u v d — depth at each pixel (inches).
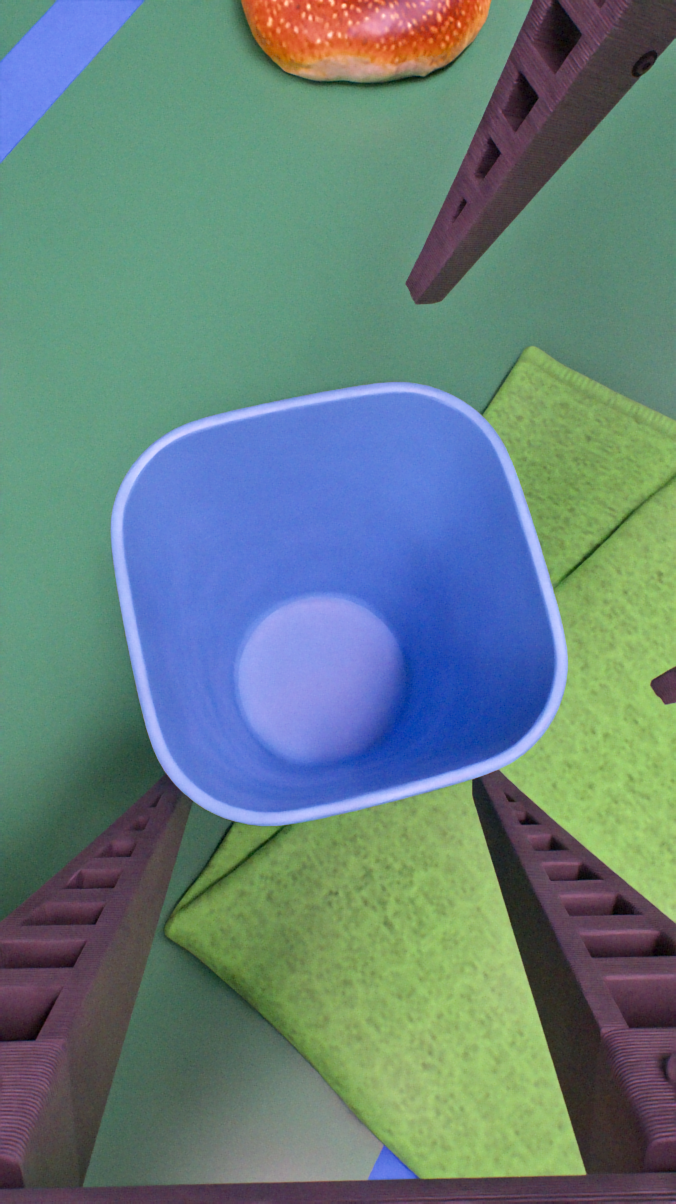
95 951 3.67
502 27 13.94
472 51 13.78
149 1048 9.34
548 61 4.30
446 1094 8.75
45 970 3.53
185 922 9.18
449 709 7.01
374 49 12.72
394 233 12.67
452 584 6.78
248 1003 9.49
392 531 7.21
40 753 10.29
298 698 8.68
